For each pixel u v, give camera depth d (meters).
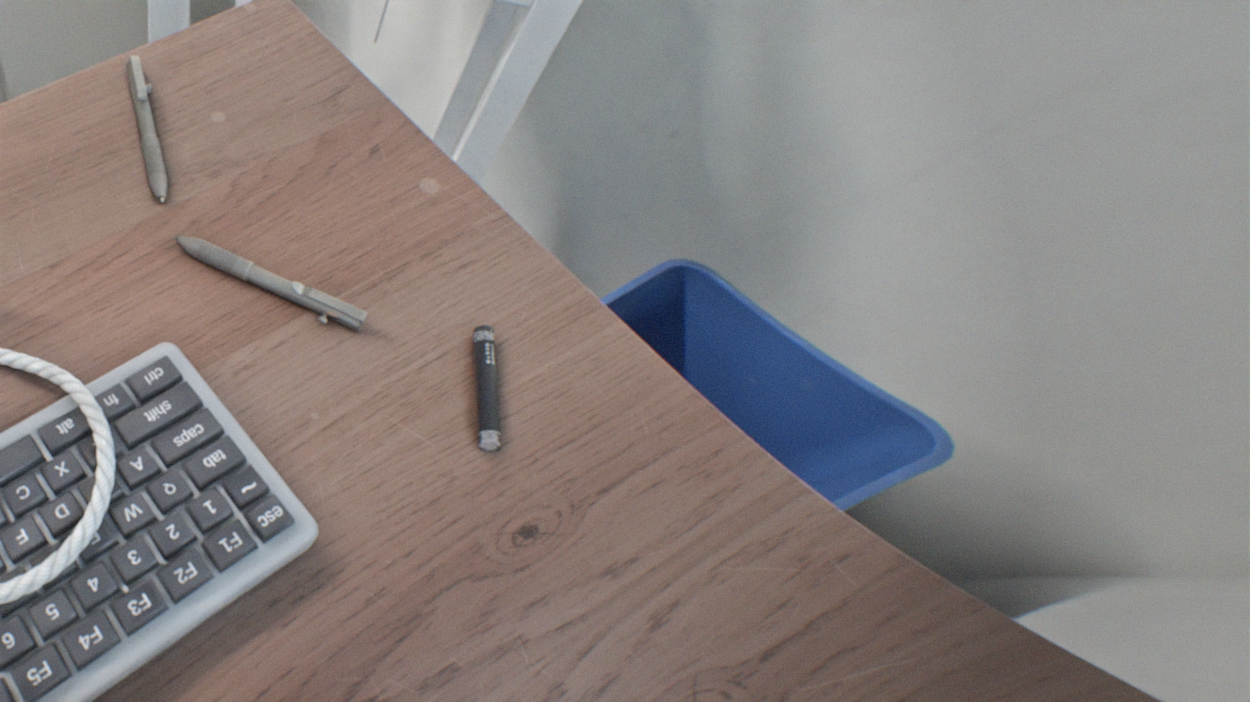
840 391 0.774
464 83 1.071
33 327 0.413
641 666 0.335
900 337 0.833
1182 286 0.726
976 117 0.732
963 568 0.919
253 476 0.348
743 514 0.367
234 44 0.520
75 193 0.458
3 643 0.314
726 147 0.866
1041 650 0.347
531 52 0.645
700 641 0.340
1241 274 0.713
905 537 0.938
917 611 0.350
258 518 0.338
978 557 0.904
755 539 0.362
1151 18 0.679
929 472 0.883
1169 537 0.815
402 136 0.481
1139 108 0.695
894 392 0.862
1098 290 0.745
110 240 0.442
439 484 0.373
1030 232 0.746
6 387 0.396
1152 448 0.784
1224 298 0.721
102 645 0.312
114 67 0.509
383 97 0.497
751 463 0.379
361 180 0.464
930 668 0.340
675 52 0.865
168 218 0.450
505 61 0.660
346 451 0.380
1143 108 0.694
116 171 0.466
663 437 0.385
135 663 0.315
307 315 0.418
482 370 0.392
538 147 1.080
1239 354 0.734
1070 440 0.805
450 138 1.159
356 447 0.382
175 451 0.356
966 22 0.717
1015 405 0.810
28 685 0.305
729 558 0.358
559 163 1.061
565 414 0.391
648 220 0.984
